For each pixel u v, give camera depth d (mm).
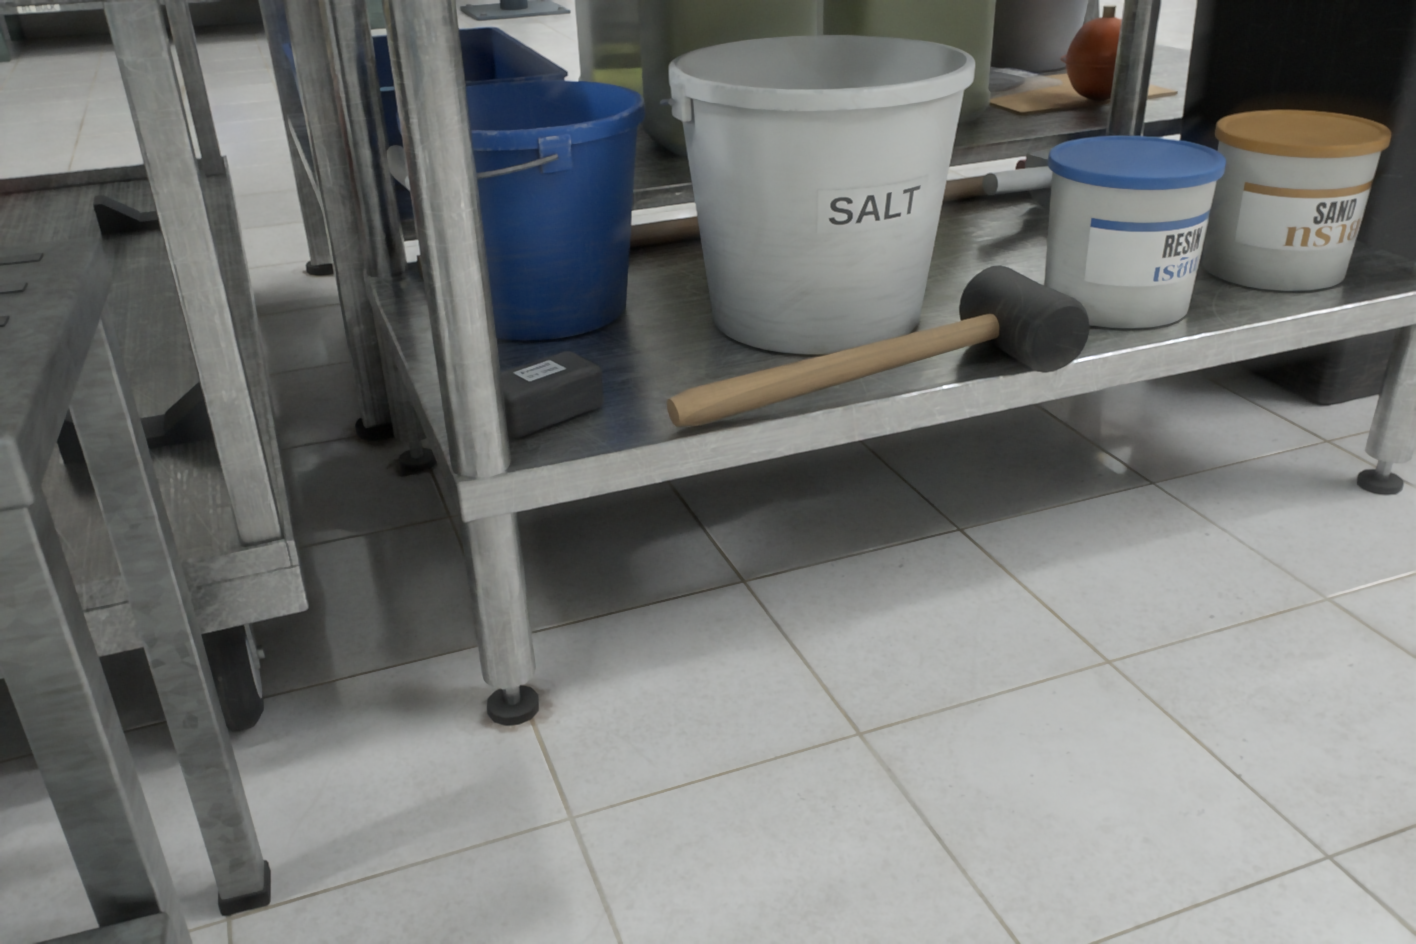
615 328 978
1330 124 1006
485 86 1006
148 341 1088
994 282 894
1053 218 953
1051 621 951
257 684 840
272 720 873
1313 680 880
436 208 679
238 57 3328
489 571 796
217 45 3513
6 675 412
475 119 1009
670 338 956
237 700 815
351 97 1025
